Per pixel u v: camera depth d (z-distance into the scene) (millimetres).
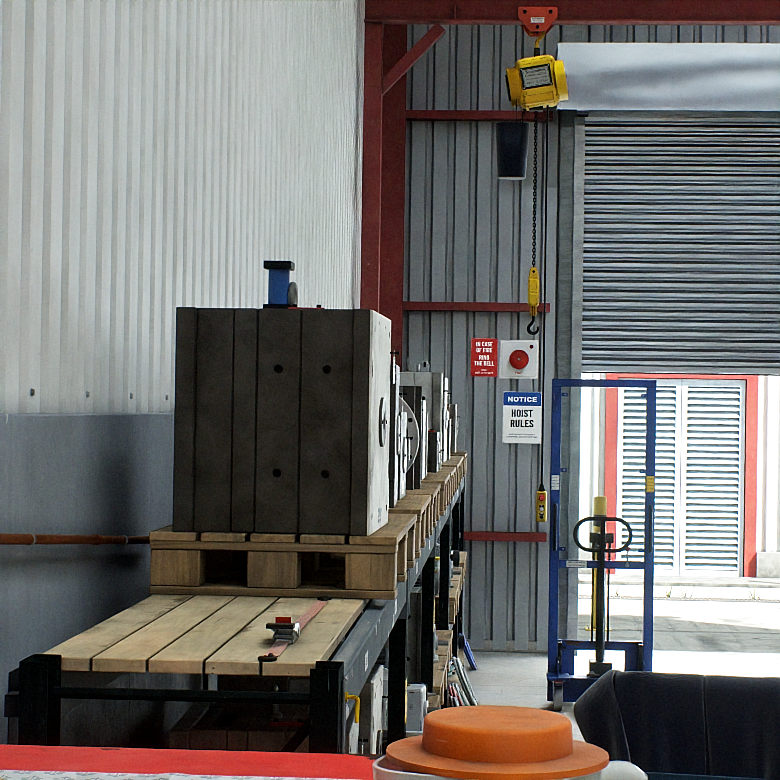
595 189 13868
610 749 5298
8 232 3649
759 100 13418
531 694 11877
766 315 13767
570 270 13913
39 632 3826
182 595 4325
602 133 13881
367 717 4868
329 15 10165
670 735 5303
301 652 3353
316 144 9549
